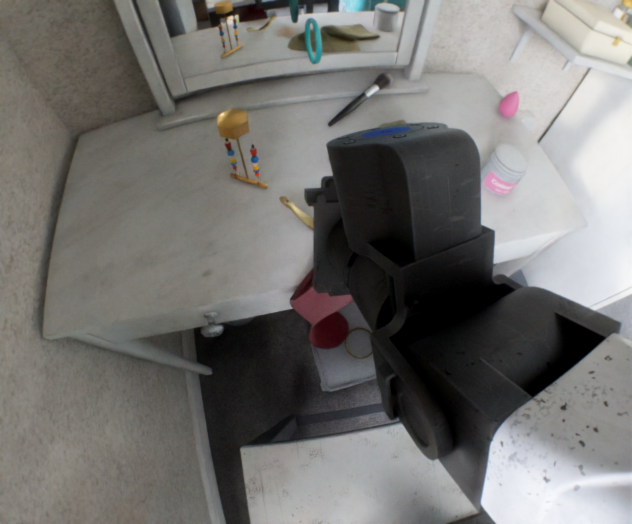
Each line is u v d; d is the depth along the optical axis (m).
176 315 0.421
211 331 0.424
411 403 0.112
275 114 0.505
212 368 1.074
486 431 0.074
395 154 0.102
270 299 0.442
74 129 0.510
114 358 0.582
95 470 0.411
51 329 0.357
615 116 0.536
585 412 0.060
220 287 0.383
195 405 0.951
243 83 0.543
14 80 0.331
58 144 0.473
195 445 0.883
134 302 0.375
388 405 0.123
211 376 1.063
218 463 0.947
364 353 0.663
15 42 0.302
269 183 0.444
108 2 0.322
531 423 0.065
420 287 0.123
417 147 0.102
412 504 0.286
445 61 0.563
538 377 0.087
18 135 0.358
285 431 0.526
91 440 0.431
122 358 0.614
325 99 0.521
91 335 0.423
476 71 0.593
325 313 0.533
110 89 0.465
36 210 0.407
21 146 0.367
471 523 0.265
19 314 0.342
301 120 0.498
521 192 0.447
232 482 0.923
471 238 0.122
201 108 0.497
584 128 0.649
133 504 0.475
